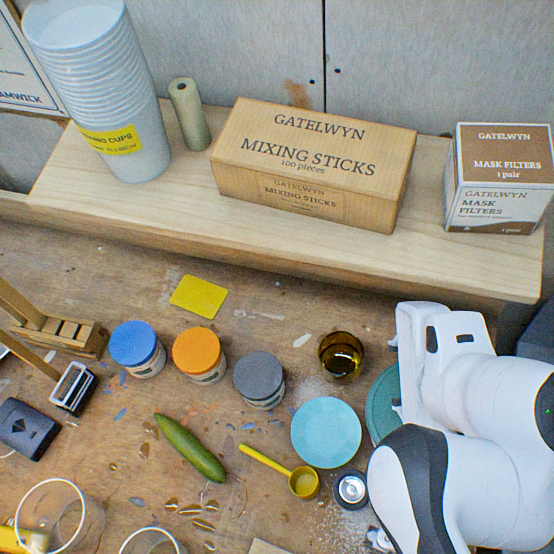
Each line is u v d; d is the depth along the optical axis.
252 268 1.128
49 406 1.029
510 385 0.501
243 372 0.934
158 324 1.088
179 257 1.155
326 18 0.631
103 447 0.985
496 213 0.624
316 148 0.649
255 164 0.646
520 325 1.148
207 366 0.944
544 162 0.589
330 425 0.964
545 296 1.025
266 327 1.065
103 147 0.668
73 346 1.007
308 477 0.929
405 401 0.721
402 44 0.635
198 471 0.952
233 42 0.695
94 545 0.912
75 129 0.800
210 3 0.653
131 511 0.931
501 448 0.525
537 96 0.649
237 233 0.694
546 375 0.487
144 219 0.716
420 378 0.673
